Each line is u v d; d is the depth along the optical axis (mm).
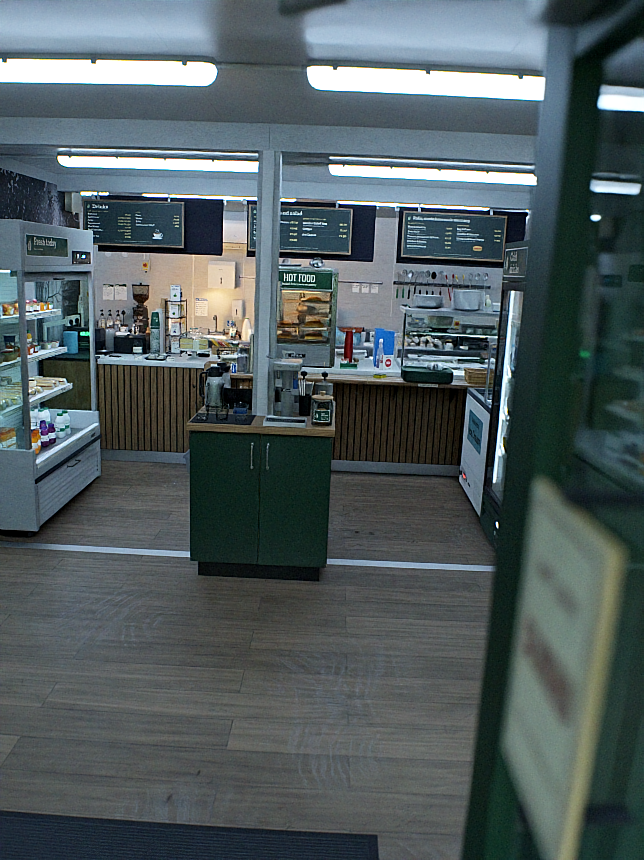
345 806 2294
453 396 5893
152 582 3878
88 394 6113
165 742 2570
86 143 3716
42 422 4998
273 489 3831
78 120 3691
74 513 4877
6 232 3967
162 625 3419
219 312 8631
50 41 2381
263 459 3796
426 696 2930
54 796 2268
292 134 3687
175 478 5782
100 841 2090
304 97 3084
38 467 4324
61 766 2411
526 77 2506
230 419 3860
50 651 3135
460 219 6184
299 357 6023
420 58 2438
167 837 2123
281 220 6218
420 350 7906
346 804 2303
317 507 3848
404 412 6066
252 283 8546
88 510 4949
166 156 4912
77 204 6516
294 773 2440
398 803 2316
